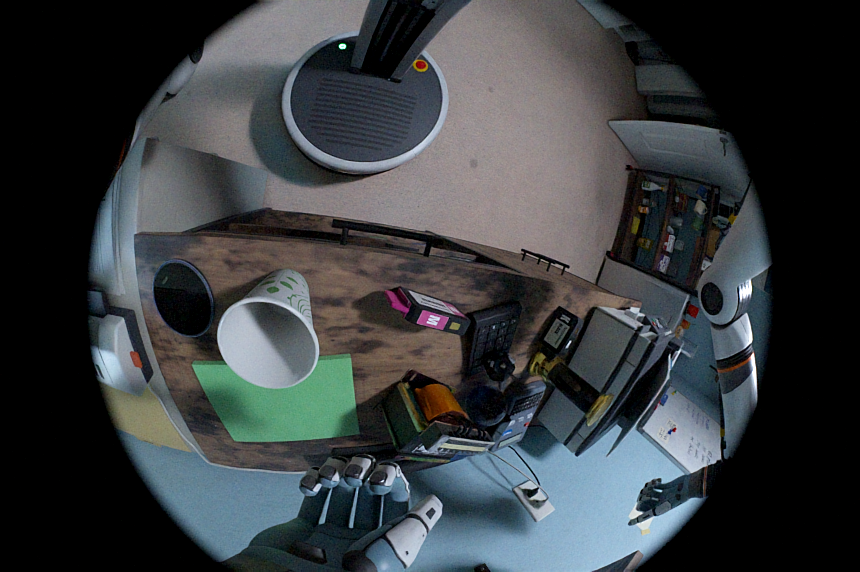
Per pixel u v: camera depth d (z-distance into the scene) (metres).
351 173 0.680
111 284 0.117
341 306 0.268
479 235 1.162
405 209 0.974
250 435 0.271
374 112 0.557
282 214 0.694
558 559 0.238
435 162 0.934
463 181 1.016
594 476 0.465
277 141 0.659
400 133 0.613
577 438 0.468
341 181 0.828
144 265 0.139
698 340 1.133
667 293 1.165
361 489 0.126
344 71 0.462
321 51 0.399
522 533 0.319
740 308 0.129
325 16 0.443
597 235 1.567
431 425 0.260
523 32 0.722
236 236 0.196
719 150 0.515
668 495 0.171
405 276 0.285
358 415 0.347
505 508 0.386
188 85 0.335
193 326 0.190
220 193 0.369
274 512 0.259
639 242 1.620
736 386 0.119
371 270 0.266
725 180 0.681
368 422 0.362
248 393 0.247
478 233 1.156
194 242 0.168
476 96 0.854
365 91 0.515
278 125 0.631
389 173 0.886
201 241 0.172
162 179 0.158
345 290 0.263
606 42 0.846
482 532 0.325
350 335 0.287
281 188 0.744
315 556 0.051
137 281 0.138
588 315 0.506
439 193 1.000
